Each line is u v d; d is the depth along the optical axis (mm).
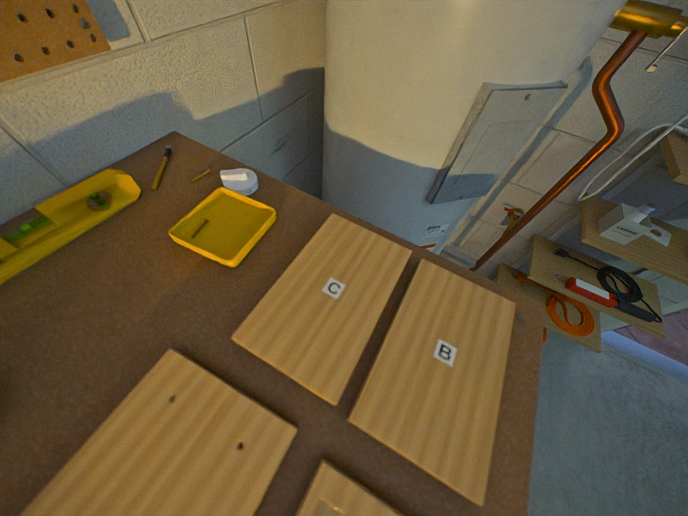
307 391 244
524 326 303
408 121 406
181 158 406
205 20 410
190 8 385
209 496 185
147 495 182
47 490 178
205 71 448
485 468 209
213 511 181
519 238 1074
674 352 1289
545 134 776
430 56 333
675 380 1210
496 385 245
